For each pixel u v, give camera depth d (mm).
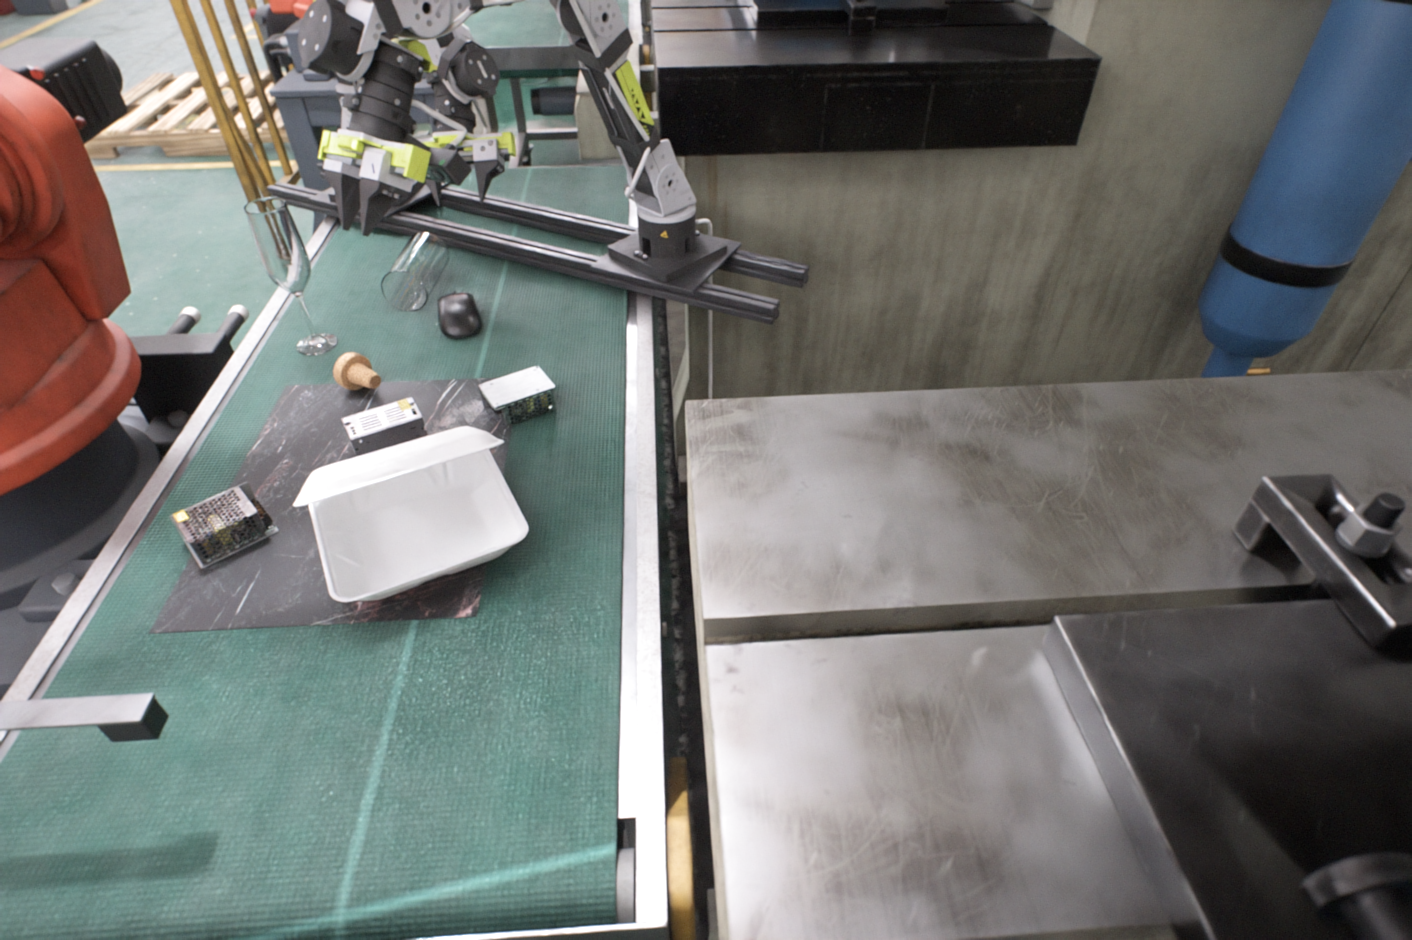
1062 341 2058
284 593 856
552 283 1355
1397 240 1933
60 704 609
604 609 840
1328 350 2137
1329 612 494
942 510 604
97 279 1083
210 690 769
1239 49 1619
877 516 599
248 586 863
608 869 645
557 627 823
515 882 638
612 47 1049
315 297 1322
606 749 722
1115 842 420
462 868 646
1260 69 1647
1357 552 499
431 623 827
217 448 1035
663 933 602
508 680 776
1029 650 510
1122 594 544
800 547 576
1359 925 314
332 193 1505
